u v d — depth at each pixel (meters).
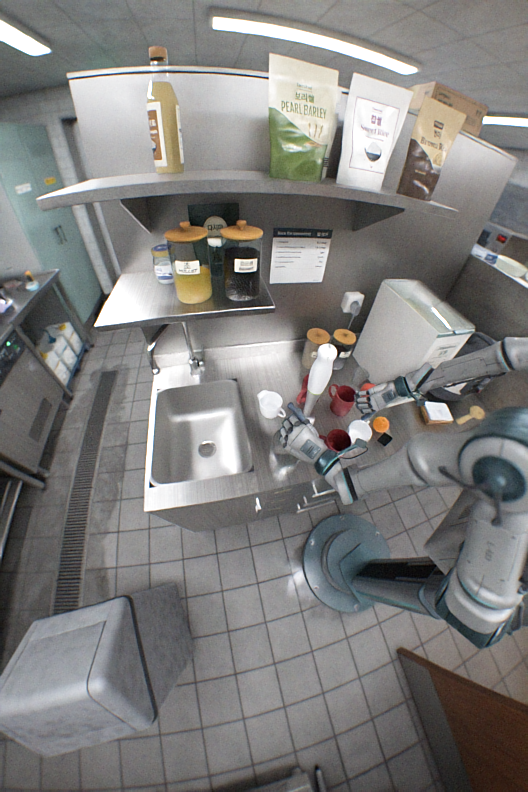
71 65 0.964
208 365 1.018
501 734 0.304
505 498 0.170
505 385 0.856
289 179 0.415
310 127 0.360
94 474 1.384
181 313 0.537
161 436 0.853
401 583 0.659
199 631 0.892
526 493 0.155
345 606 0.978
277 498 0.829
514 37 0.458
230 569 1.116
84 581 0.960
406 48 0.778
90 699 0.293
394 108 0.363
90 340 2.165
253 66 1.287
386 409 0.918
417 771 0.463
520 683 0.642
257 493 0.677
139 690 0.391
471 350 0.818
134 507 1.285
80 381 1.910
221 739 0.578
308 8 0.613
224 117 0.450
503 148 1.931
